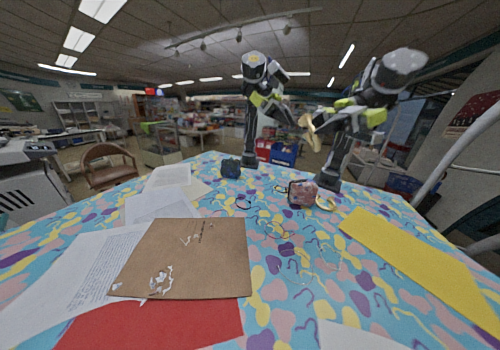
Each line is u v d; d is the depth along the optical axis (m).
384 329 0.171
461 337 0.168
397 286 0.226
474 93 1.242
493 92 1.131
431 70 1.757
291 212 0.444
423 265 0.260
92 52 2.233
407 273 0.246
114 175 1.363
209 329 0.174
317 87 5.323
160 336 0.159
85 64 2.780
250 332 0.175
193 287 0.225
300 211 0.451
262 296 0.223
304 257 0.297
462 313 0.189
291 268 0.273
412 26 1.257
